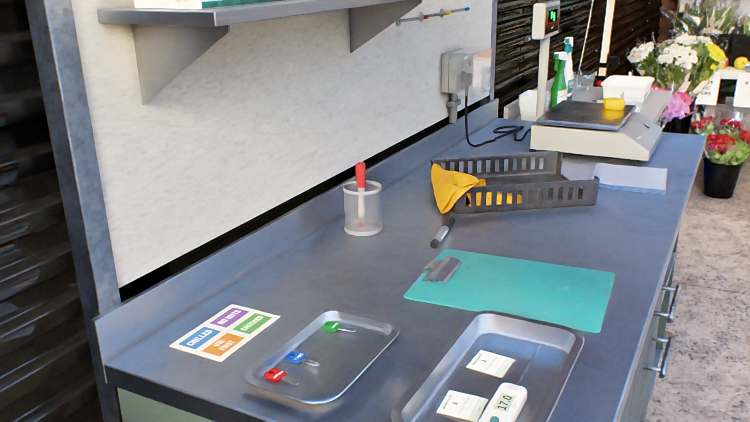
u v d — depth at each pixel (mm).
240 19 882
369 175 1669
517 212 1568
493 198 1555
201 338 1066
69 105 907
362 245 1405
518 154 1796
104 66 954
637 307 1135
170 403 960
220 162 1200
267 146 1314
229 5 920
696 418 2283
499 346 1028
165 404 983
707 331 2806
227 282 1239
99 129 962
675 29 4878
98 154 966
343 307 1156
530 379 946
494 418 831
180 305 1138
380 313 1133
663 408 2337
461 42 2120
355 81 1576
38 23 873
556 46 3597
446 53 1993
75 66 907
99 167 971
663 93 3075
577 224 1490
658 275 1246
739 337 2757
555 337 1022
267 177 1328
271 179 1341
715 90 4434
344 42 1509
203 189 1171
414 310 1141
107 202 993
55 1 867
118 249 1023
